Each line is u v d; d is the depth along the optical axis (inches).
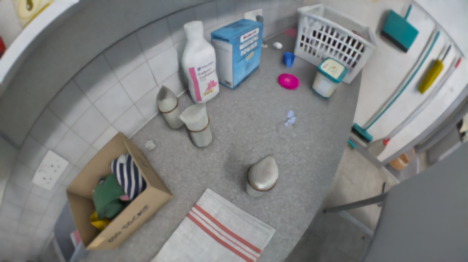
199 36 13.60
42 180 7.21
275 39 32.39
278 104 21.19
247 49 19.08
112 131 15.44
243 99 21.65
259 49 21.91
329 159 16.75
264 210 14.11
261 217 13.75
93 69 9.77
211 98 21.54
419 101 22.98
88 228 8.96
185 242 12.13
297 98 21.89
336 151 17.27
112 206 9.90
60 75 6.98
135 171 12.53
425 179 9.96
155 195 11.65
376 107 38.56
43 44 3.88
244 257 11.41
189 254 11.50
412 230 7.86
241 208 14.27
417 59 17.59
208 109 20.74
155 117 20.19
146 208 11.61
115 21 8.98
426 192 8.66
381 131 41.47
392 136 36.15
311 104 21.33
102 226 9.74
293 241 12.24
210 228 13.01
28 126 5.02
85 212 10.23
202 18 16.53
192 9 14.49
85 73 9.21
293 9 32.15
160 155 17.21
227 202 14.48
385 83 31.20
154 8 11.24
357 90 23.80
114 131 15.71
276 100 21.59
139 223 12.05
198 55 15.15
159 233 12.57
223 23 19.78
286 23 34.30
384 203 18.53
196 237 12.48
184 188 15.28
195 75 16.93
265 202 14.54
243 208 14.27
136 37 11.75
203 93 19.58
